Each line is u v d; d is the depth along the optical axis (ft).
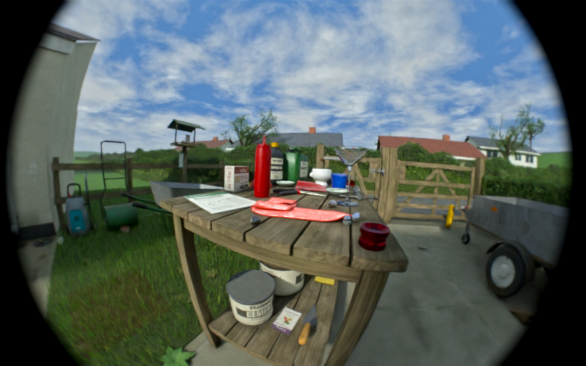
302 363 0.945
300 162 3.011
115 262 2.294
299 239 0.711
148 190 6.005
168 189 3.449
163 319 1.531
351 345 0.658
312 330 1.412
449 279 2.375
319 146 8.558
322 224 0.921
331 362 0.711
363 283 0.646
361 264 0.539
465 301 1.506
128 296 1.597
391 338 1.458
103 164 3.789
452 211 5.424
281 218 1.006
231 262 3.749
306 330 1.288
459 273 2.421
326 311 1.736
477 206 2.861
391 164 7.158
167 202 1.084
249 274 1.880
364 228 0.622
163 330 1.325
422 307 1.896
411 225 6.720
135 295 1.717
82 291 0.998
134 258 2.689
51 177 1.842
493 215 2.112
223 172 11.461
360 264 0.540
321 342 1.218
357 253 0.571
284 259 0.850
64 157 3.537
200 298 1.312
